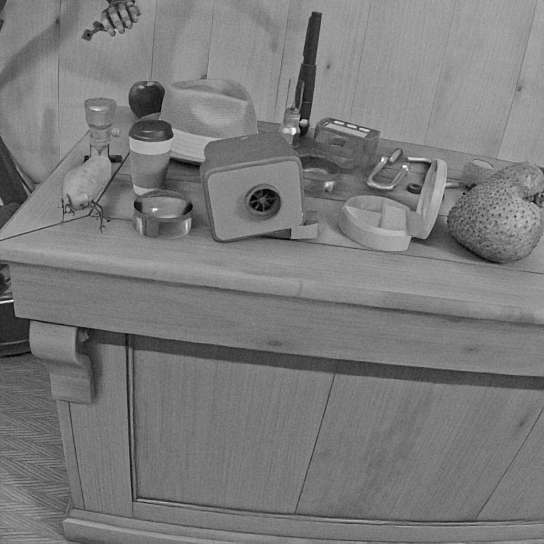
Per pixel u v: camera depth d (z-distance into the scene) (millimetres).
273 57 1781
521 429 978
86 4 1698
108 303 744
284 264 743
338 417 965
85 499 1112
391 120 1874
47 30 1742
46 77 1828
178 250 740
